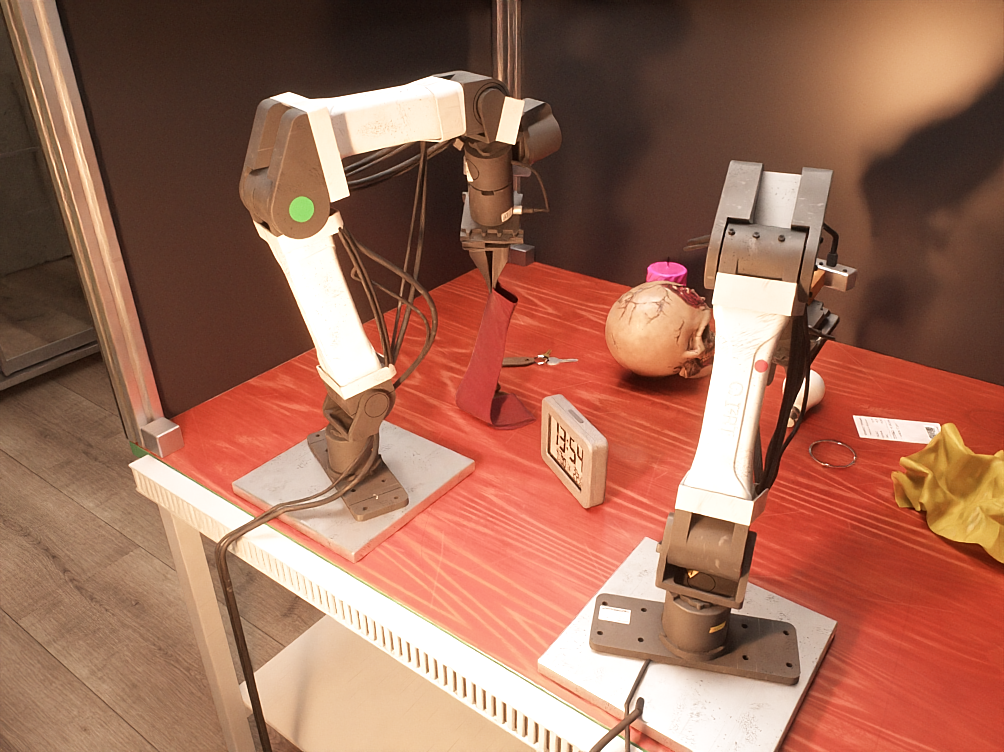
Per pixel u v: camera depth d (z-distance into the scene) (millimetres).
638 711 702
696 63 1335
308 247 831
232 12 1064
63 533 2150
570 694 756
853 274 1034
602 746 689
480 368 1144
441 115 862
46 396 2771
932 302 1266
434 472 1031
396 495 974
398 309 943
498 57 1516
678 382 1267
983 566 905
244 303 1221
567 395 1232
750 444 705
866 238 1287
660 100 1399
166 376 1147
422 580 886
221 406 1205
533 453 1098
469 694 790
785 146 1304
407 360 1331
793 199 732
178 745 1597
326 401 1005
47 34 862
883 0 1140
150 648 1810
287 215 790
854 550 928
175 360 1151
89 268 977
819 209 683
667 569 760
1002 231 1168
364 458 994
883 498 1012
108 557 2069
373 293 884
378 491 981
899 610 848
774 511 990
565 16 1442
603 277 1626
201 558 1242
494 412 1180
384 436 1103
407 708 1405
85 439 2541
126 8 953
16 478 2363
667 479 1047
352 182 981
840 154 1258
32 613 1902
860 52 1184
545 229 1664
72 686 1720
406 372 985
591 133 1508
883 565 907
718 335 704
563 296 1557
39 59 857
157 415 1107
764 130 1314
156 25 987
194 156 1081
